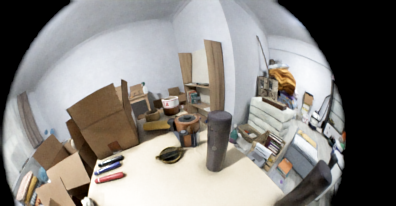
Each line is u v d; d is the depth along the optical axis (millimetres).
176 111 584
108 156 370
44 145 252
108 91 248
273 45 952
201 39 1009
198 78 1518
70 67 983
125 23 905
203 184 219
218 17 485
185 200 195
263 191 151
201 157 290
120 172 271
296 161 549
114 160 329
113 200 209
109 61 1406
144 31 1254
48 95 916
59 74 879
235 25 520
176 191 217
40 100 767
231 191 184
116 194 225
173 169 274
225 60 910
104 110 277
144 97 1739
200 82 1503
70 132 253
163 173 268
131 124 358
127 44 1331
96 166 333
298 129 713
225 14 392
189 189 216
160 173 270
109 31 928
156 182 247
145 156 338
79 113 233
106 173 295
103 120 294
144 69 1810
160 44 1568
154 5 563
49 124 1254
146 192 225
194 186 220
